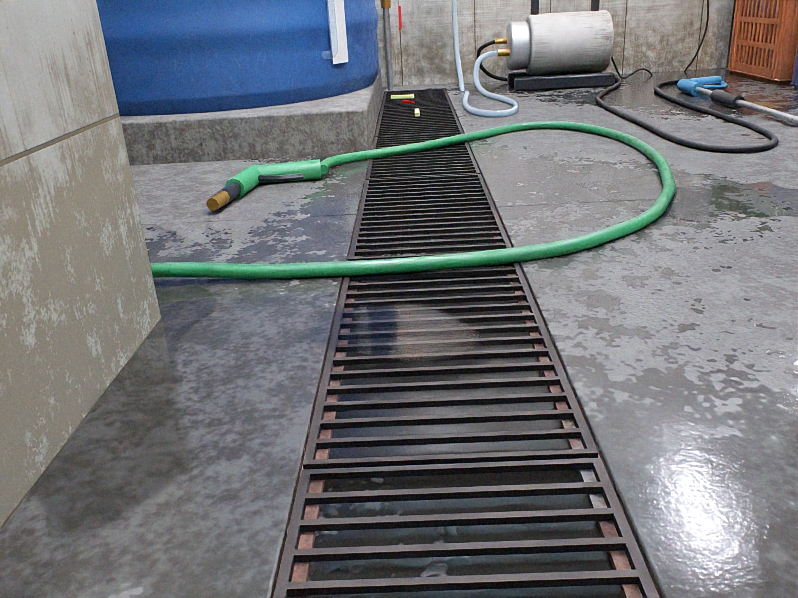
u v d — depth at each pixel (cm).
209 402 55.3
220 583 37.8
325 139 140.1
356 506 44.7
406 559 40.2
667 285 71.6
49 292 49.6
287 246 89.7
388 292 74.1
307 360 60.8
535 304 69.2
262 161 139.2
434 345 62.8
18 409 45.2
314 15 145.7
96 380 56.1
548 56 210.1
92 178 57.1
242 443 49.8
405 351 63.8
